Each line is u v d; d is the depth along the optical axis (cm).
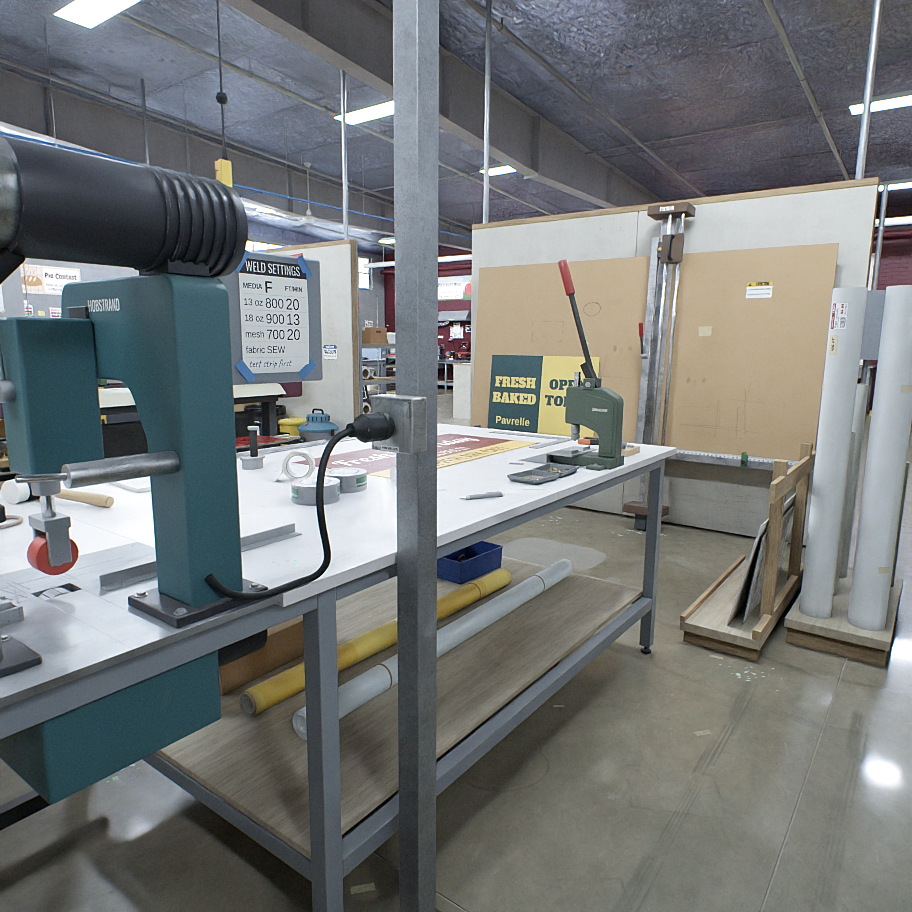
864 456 761.1
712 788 191.1
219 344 96.7
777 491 258.2
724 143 908.7
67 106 843.5
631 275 450.5
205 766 157.9
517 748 209.1
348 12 585.3
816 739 215.3
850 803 185.4
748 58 671.3
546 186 1150.6
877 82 710.3
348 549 131.3
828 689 246.5
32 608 101.4
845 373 263.2
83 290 104.9
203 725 104.6
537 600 261.1
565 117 843.9
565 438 282.8
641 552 405.6
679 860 164.4
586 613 249.0
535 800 185.5
